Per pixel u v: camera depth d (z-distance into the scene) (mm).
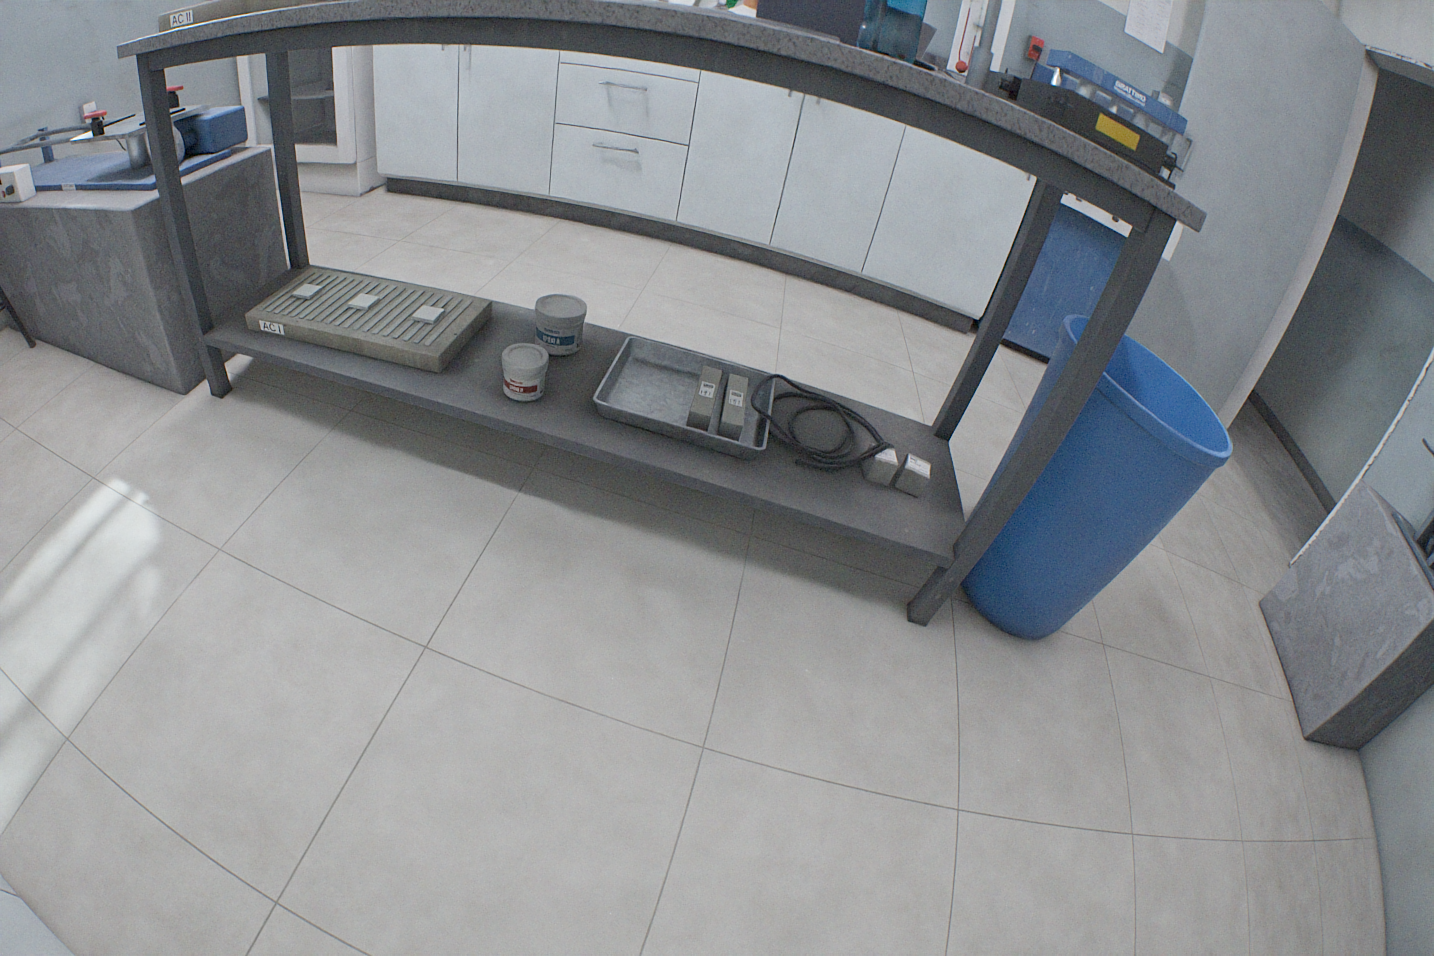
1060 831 667
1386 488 662
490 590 998
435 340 1141
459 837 697
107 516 1021
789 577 1060
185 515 1049
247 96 2171
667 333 1664
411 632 925
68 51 1339
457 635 929
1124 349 834
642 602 1003
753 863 686
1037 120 438
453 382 1111
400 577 1001
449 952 582
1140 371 823
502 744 803
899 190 1683
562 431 1030
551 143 2026
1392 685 413
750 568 1071
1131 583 1076
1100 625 984
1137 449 638
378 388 1100
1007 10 1362
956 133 512
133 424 1230
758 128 1742
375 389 1105
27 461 1105
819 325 1811
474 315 1221
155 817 639
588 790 761
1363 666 507
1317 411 1585
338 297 1250
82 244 1102
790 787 769
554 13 562
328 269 1449
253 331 1213
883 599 1031
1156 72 1257
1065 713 834
